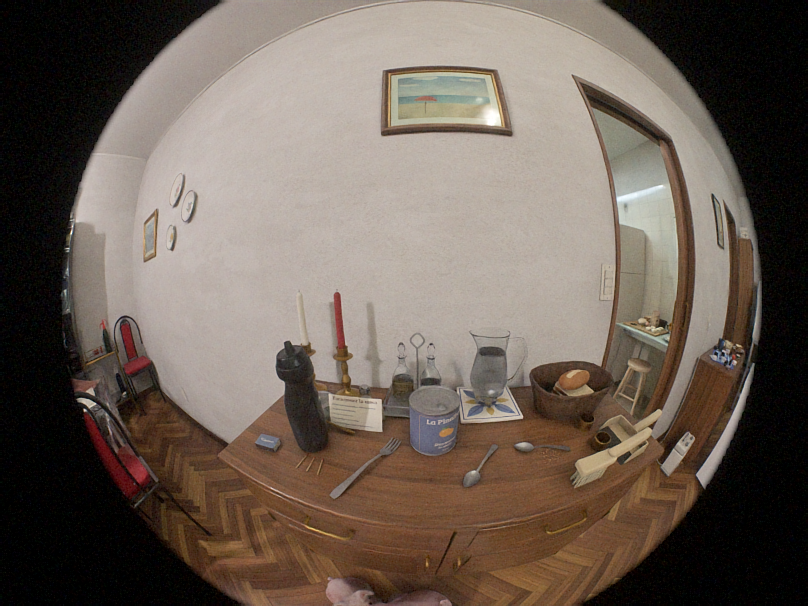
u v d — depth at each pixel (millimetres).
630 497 346
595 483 189
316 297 643
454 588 261
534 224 537
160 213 715
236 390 782
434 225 571
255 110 553
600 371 448
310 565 329
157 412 831
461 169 536
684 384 497
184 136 607
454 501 249
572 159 479
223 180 620
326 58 485
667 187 768
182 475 461
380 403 451
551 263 548
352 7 356
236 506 508
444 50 444
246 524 423
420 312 613
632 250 1308
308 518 249
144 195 746
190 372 851
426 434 359
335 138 555
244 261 659
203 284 710
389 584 299
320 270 627
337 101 528
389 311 623
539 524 201
